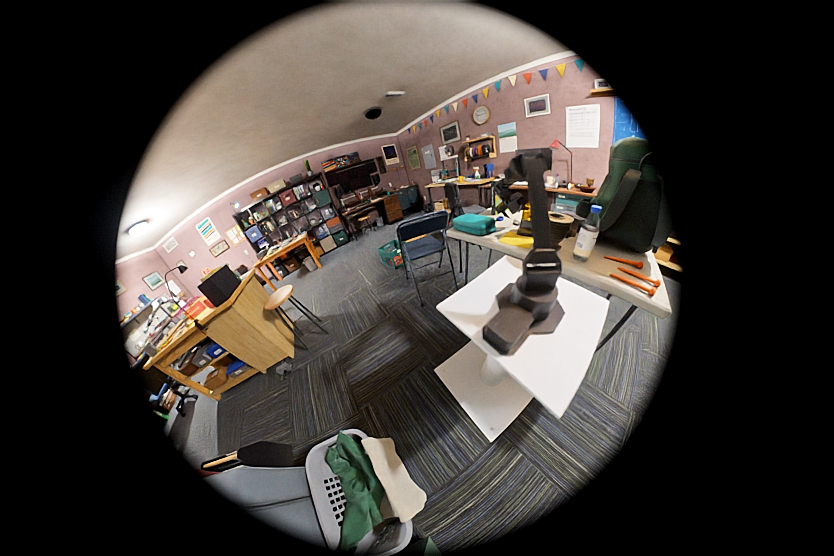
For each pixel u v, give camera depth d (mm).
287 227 3192
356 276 2235
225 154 1144
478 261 1729
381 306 1577
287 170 2680
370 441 485
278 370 1077
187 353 1370
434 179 2974
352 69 854
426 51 755
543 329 303
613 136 593
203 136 660
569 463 255
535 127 1271
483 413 617
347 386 959
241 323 898
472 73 1123
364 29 439
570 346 246
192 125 471
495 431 523
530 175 274
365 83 1135
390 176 4019
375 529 244
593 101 545
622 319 283
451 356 966
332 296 1979
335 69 787
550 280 295
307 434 691
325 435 685
